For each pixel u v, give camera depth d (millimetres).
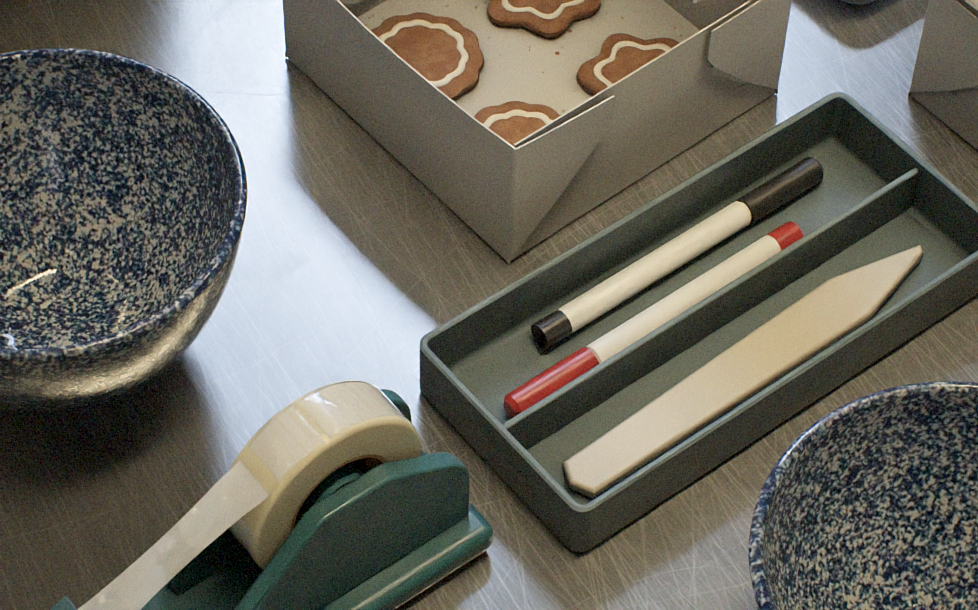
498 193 997
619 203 1045
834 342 994
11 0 1112
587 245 993
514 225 1005
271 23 1106
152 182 989
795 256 1002
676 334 980
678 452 931
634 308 1007
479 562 935
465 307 1009
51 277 1001
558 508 925
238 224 917
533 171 987
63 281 1000
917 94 1080
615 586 929
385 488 874
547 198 1008
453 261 1024
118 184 995
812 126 1048
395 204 1042
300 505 865
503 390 980
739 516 950
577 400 963
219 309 1007
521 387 967
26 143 989
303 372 988
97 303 995
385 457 882
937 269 1022
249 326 1001
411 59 1084
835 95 1045
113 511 946
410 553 918
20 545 936
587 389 962
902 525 905
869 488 896
